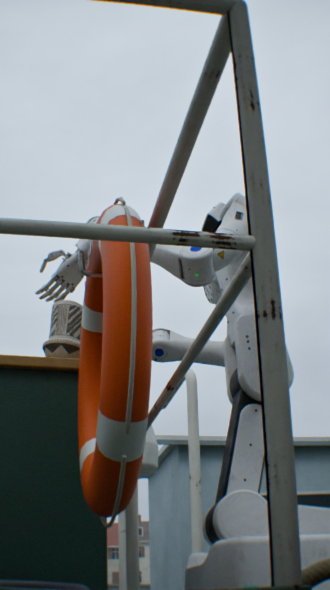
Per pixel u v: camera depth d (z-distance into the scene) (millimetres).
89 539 1747
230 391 2199
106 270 1279
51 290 2115
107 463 1240
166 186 1392
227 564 1708
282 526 688
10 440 1810
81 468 1554
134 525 1627
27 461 1797
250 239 818
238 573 1671
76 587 758
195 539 4352
